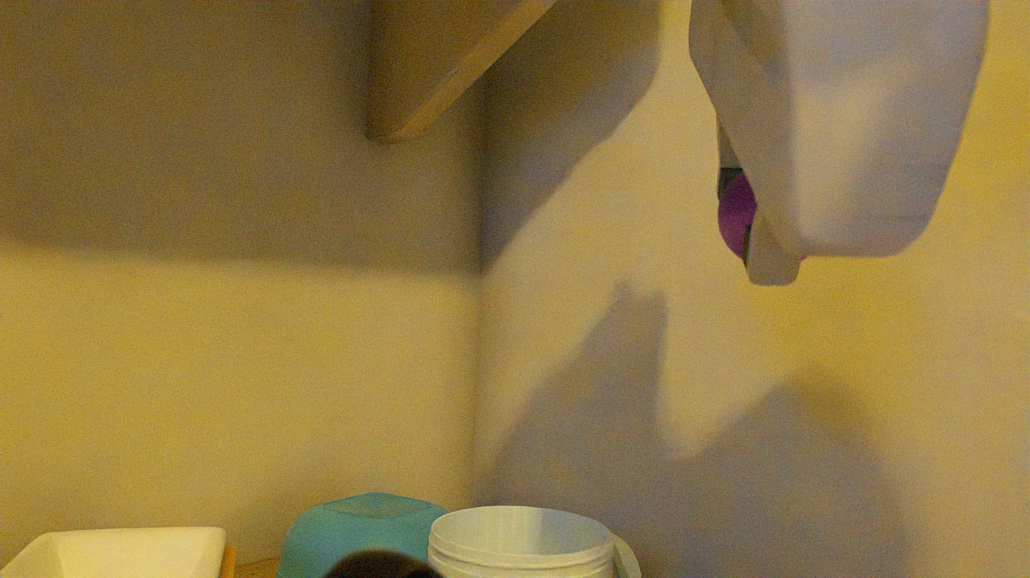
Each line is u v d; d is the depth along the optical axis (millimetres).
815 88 201
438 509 475
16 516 407
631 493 546
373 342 577
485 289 653
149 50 463
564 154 607
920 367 431
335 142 556
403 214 600
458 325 639
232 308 497
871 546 441
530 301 619
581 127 598
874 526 440
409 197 605
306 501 533
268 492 512
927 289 431
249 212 507
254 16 513
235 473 496
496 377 637
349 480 558
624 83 575
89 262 436
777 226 225
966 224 421
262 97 516
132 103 455
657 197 549
